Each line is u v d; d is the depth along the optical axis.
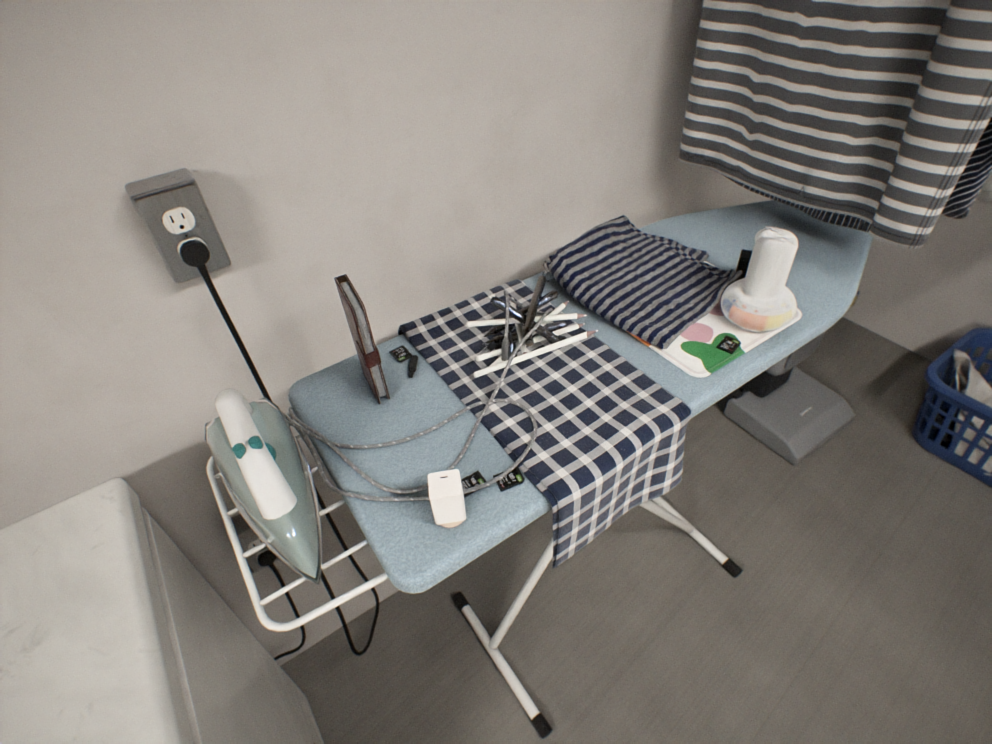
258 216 0.760
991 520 1.520
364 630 1.409
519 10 0.812
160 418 0.836
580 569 1.492
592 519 0.694
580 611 1.410
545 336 0.784
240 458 0.558
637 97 1.030
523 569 1.503
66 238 0.650
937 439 1.648
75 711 0.520
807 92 0.817
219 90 0.657
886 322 2.059
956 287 1.821
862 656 1.292
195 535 0.994
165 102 0.634
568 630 1.377
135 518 0.696
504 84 0.862
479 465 0.665
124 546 0.649
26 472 0.767
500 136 0.908
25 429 0.736
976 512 1.540
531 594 1.451
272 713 0.886
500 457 0.672
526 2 0.812
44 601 0.604
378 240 0.884
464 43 0.793
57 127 0.593
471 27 0.786
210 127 0.672
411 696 1.290
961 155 0.707
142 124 0.633
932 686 1.238
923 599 1.378
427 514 0.620
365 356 0.687
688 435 1.805
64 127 0.596
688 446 1.772
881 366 1.978
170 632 0.636
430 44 0.767
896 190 0.770
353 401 0.759
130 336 0.749
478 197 0.948
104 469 0.829
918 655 1.286
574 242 0.904
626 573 1.476
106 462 0.825
